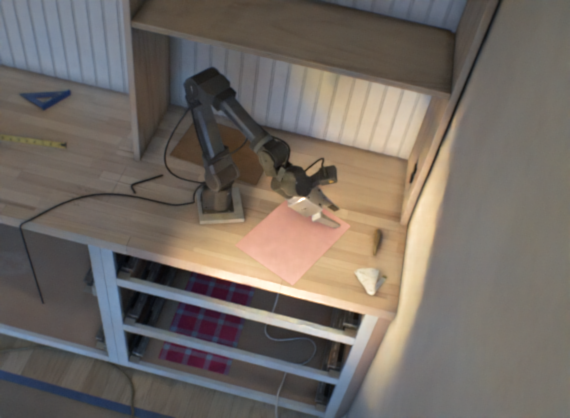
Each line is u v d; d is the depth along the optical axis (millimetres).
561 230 742
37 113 2108
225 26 1668
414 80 1612
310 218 1950
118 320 2187
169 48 2038
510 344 819
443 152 1670
